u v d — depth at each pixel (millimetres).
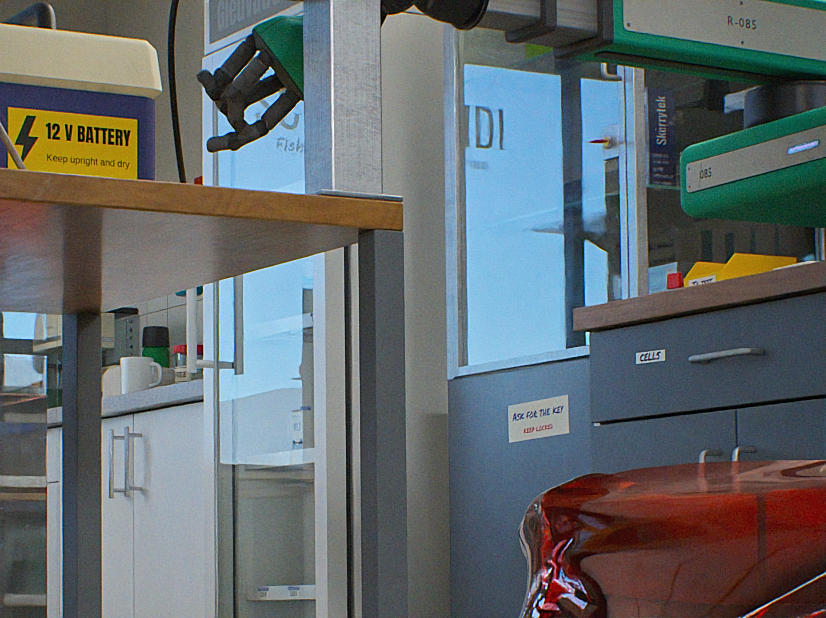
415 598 4954
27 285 2814
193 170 6901
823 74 2857
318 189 2441
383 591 2396
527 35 2676
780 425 3694
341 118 2427
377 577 2395
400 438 2418
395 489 2411
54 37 2751
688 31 2744
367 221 2416
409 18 5046
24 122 2725
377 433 2405
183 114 6970
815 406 3624
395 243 2431
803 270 3623
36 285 2815
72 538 3064
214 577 5297
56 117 2745
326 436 4877
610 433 4080
